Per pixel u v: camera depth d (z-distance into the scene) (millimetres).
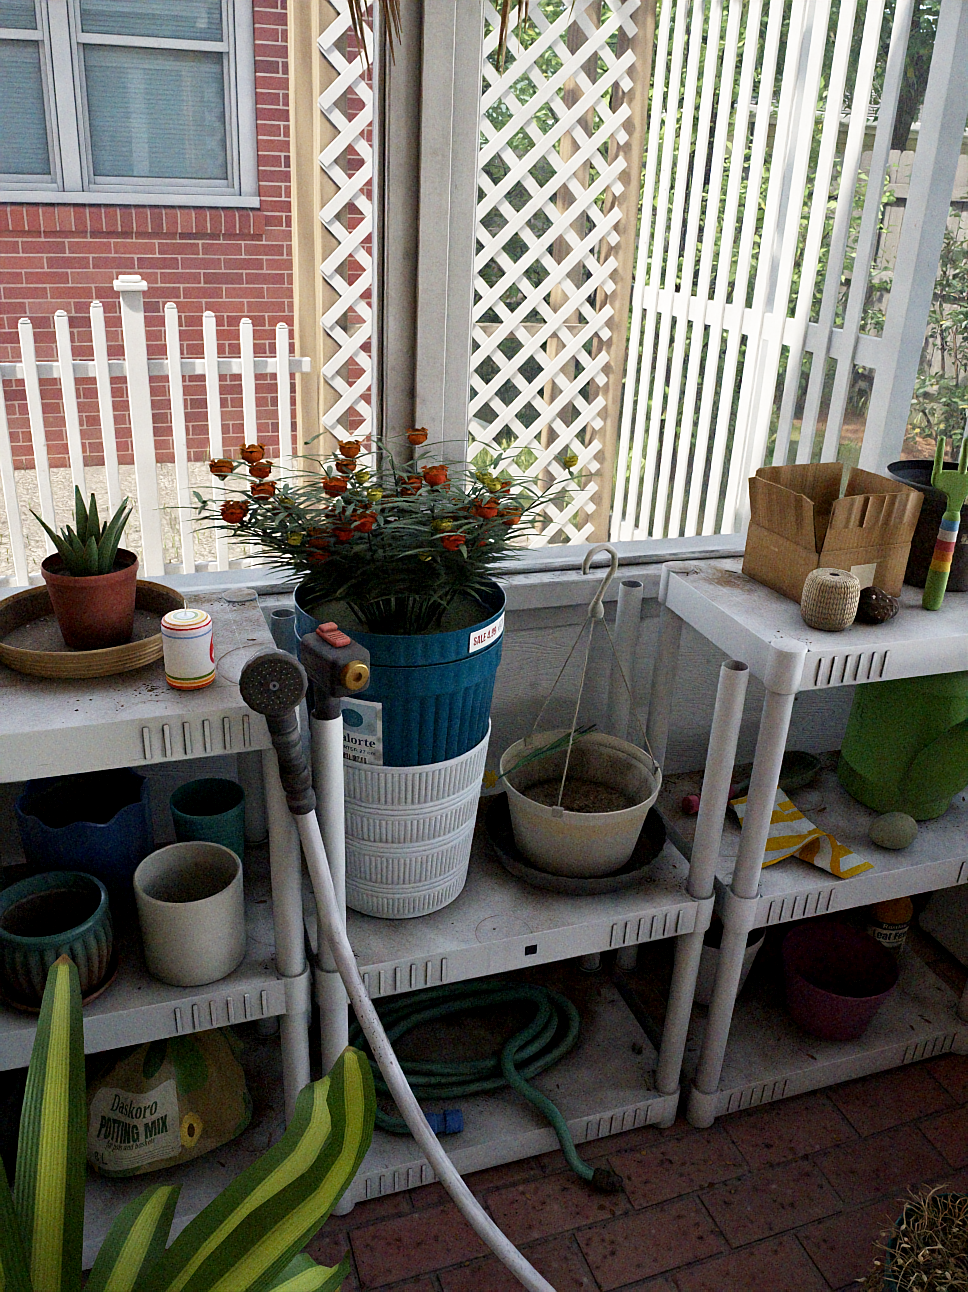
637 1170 1624
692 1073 1717
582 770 1680
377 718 1269
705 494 1784
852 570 1486
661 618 1657
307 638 1144
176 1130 1476
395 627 1325
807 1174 1628
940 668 1441
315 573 1304
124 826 1357
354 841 1379
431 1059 1720
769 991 1904
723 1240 1519
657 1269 1470
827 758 1904
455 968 1399
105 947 1253
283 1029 1363
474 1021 1804
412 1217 1531
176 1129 1476
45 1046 951
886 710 1683
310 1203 851
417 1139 1266
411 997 1798
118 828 1350
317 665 1131
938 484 1433
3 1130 1471
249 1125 1579
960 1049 1867
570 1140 1587
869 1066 1791
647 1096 1668
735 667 1390
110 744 1103
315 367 3761
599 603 1442
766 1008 1863
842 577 1401
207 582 1547
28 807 1389
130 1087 1452
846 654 1373
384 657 1227
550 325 3549
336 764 1209
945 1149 1679
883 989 1819
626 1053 1751
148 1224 1000
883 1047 1785
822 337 2674
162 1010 1269
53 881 1301
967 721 1553
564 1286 1441
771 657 1360
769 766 1417
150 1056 1477
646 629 1809
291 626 1455
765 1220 1549
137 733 1109
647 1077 1705
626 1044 1770
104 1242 969
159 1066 1473
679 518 1786
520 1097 1655
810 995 1758
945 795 1635
